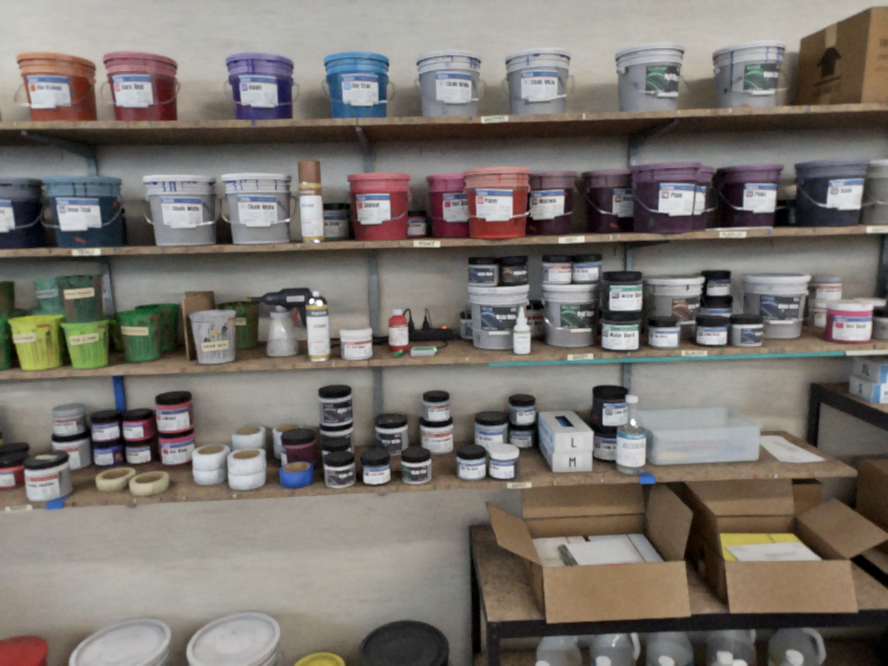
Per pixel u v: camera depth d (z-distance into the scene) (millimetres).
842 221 1975
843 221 1975
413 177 2211
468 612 2499
